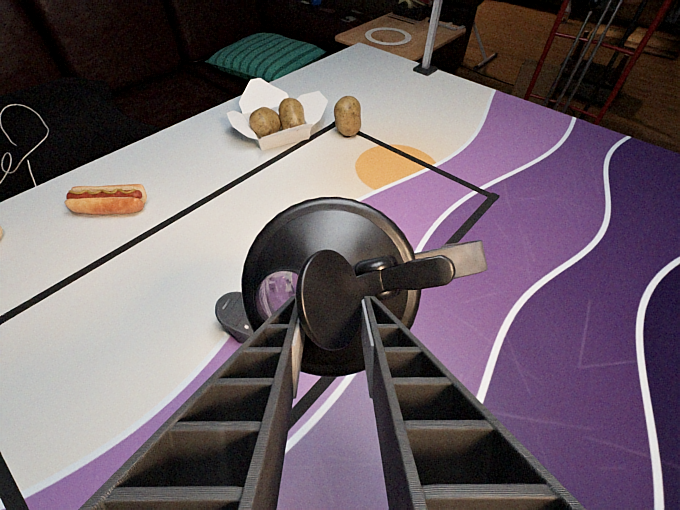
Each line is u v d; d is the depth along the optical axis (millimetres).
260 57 1648
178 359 578
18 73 1339
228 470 75
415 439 74
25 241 729
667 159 958
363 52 1356
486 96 1158
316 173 889
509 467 70
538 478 63
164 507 58
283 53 1682
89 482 470
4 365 566
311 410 533
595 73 2612
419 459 75
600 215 814
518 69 2940
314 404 539
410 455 66
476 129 1032
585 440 515
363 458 494
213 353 586
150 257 710
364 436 512
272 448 74
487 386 561
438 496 58
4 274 677
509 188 868
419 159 934
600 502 468
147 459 67
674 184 891
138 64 1620
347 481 477
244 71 1651
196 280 677
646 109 2565
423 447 74
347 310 133
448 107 1108
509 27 3543
